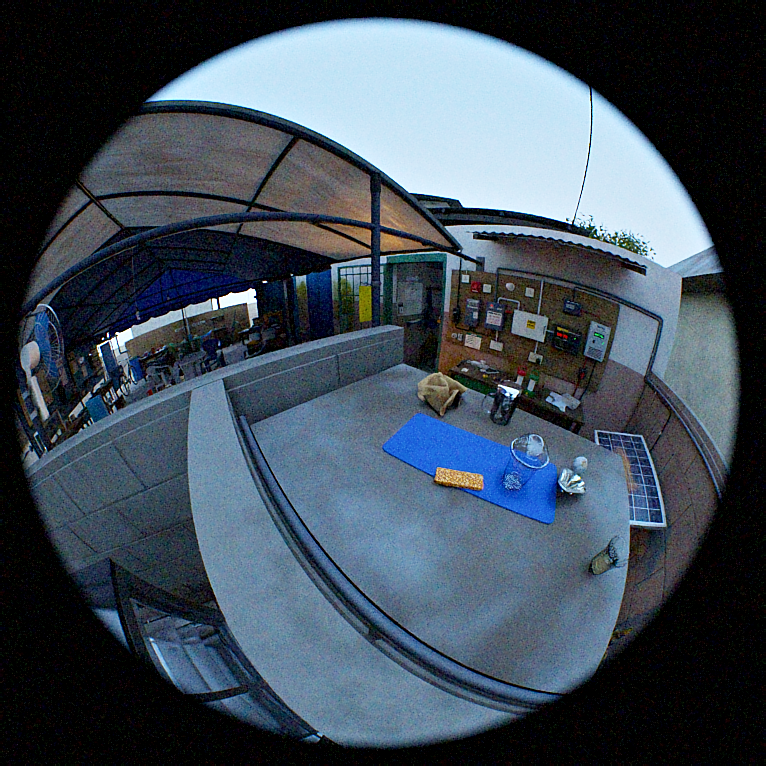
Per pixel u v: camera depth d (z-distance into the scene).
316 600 0.113
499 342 1.967
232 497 0.203
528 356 1.774
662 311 0.467
